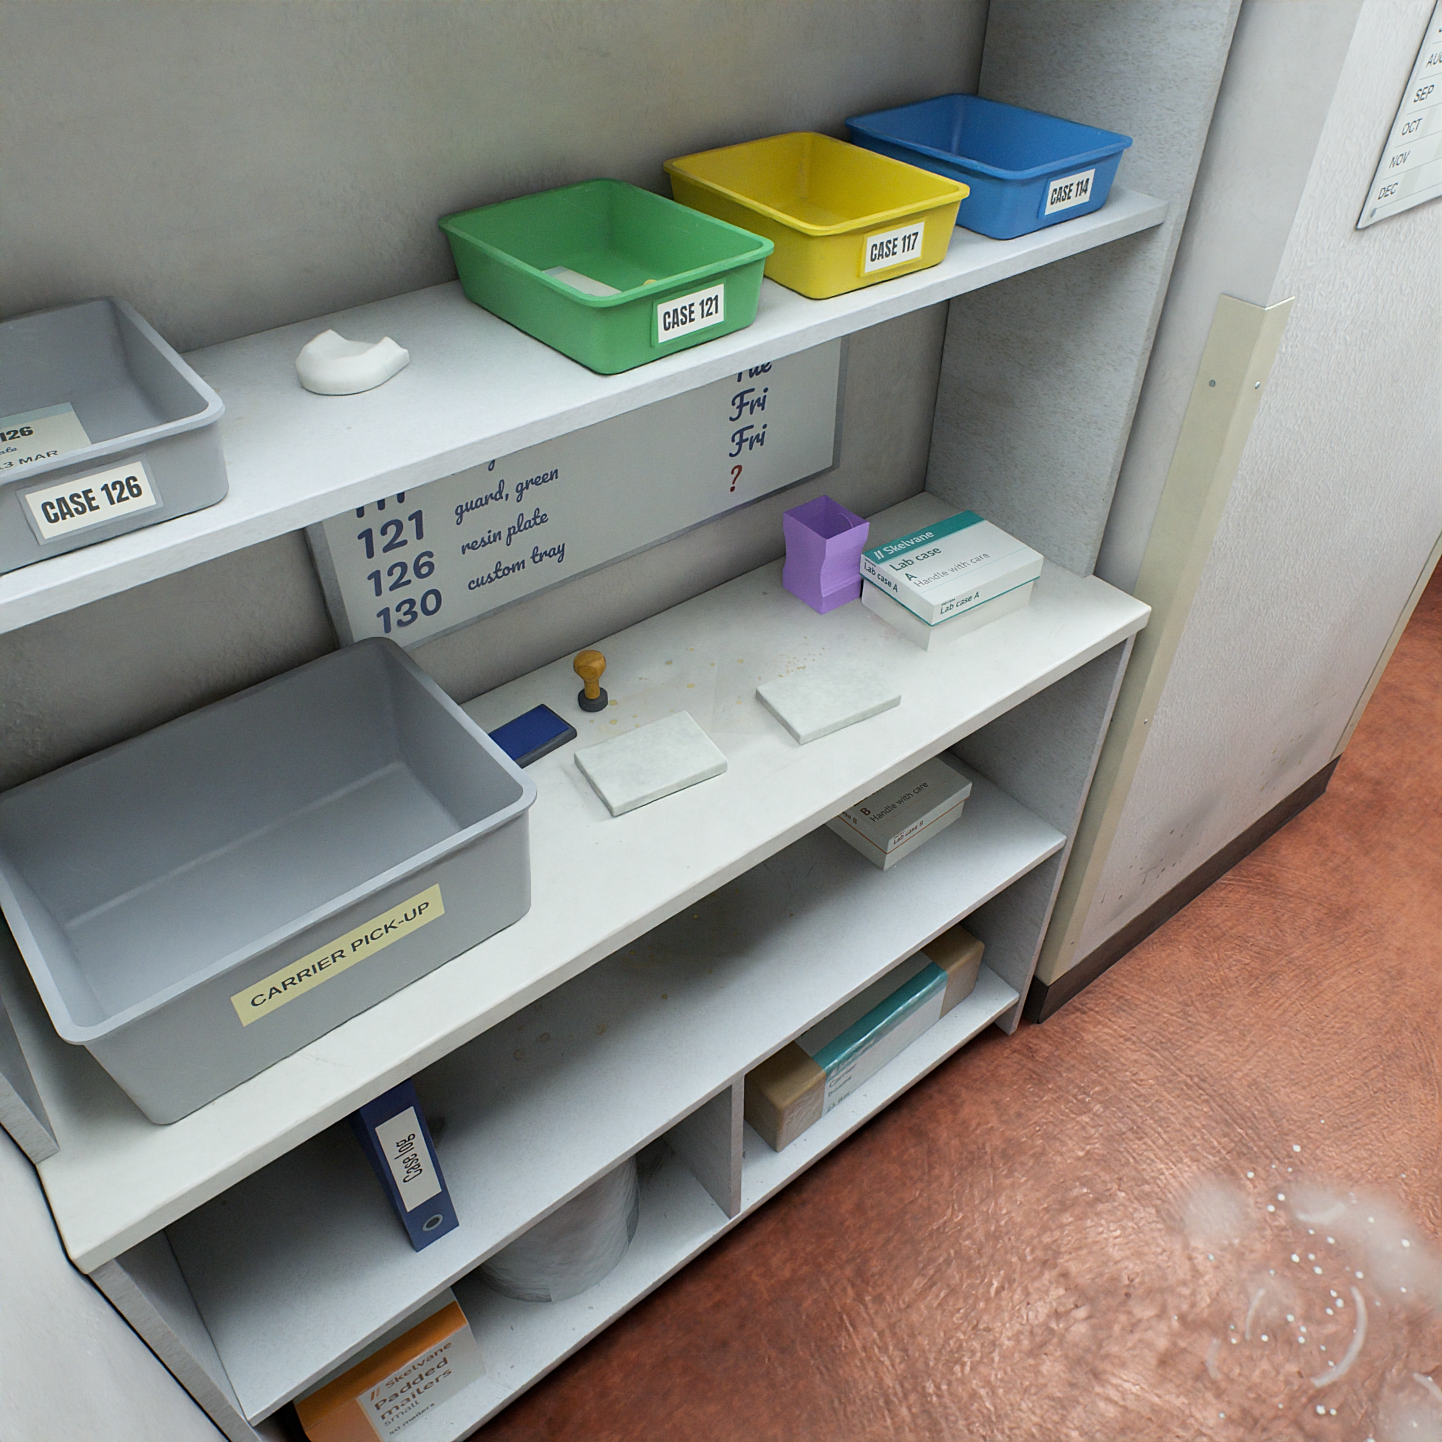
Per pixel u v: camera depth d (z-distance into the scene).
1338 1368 1.577
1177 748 1.694
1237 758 1.909
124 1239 0.828
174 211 0.824
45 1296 0.698
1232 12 1.016
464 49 0.889
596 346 0.822
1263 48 1.056
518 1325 1.509
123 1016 0.775
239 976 0.828
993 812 1.671
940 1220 1.732
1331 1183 1.772
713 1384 1.565
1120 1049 1.948
